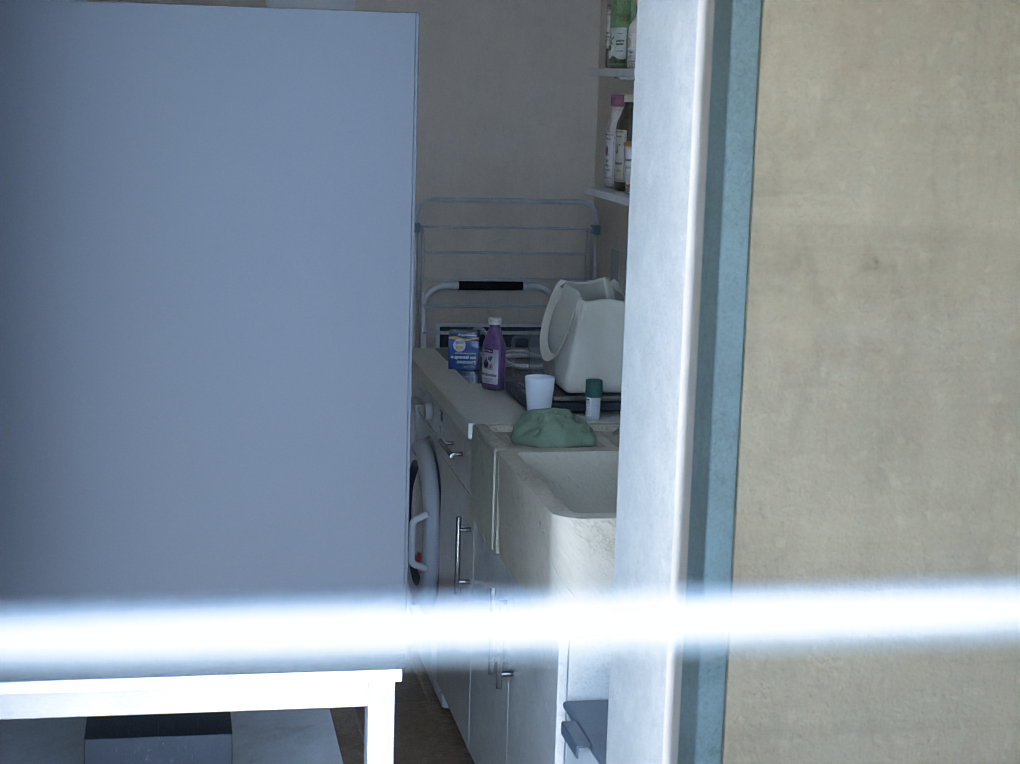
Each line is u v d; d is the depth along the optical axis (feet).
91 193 8.795
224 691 9.419
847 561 6.983
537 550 11.225
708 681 6.972
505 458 12.277
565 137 17.810
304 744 12.806
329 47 8.885
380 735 9.623
